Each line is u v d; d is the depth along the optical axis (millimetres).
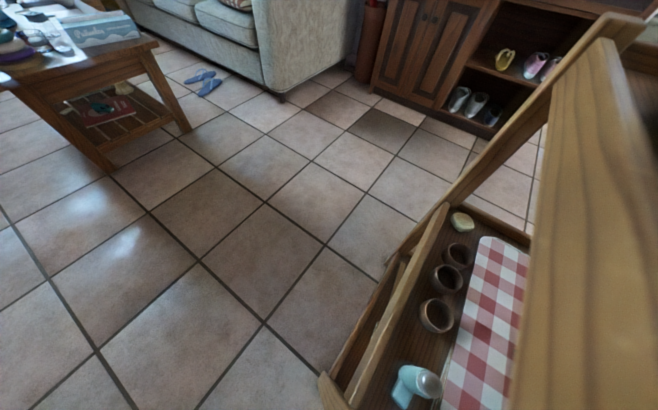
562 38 1073
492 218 441
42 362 600
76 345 626
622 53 223
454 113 1323
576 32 1037
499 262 391
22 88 678
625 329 65
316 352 654
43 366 595
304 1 1083
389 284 661
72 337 637
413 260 400
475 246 425
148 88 1421
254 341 660
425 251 388
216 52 1434
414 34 1165
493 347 313
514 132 310
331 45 1434
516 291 362
